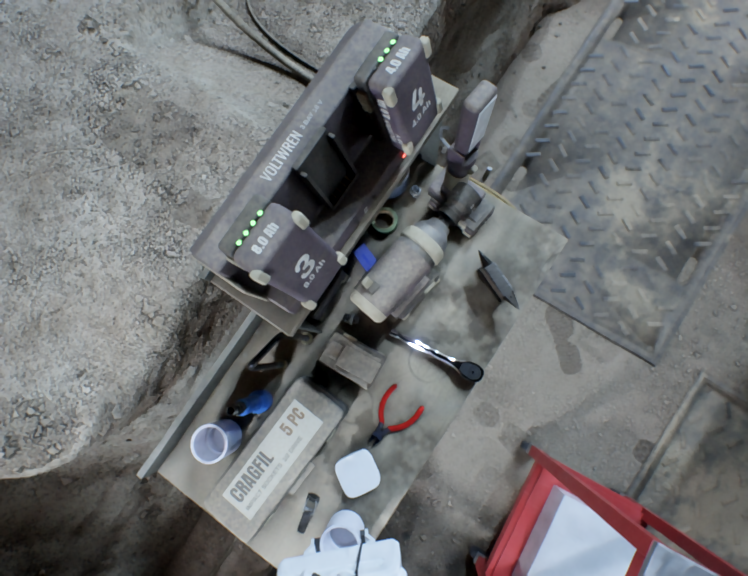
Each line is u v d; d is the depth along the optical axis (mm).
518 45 1767
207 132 772
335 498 797
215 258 470
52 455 718
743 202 1636
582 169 1717
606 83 1763
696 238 1632
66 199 793
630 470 1534
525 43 1813
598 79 1769
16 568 1210
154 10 881
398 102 449
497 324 818
